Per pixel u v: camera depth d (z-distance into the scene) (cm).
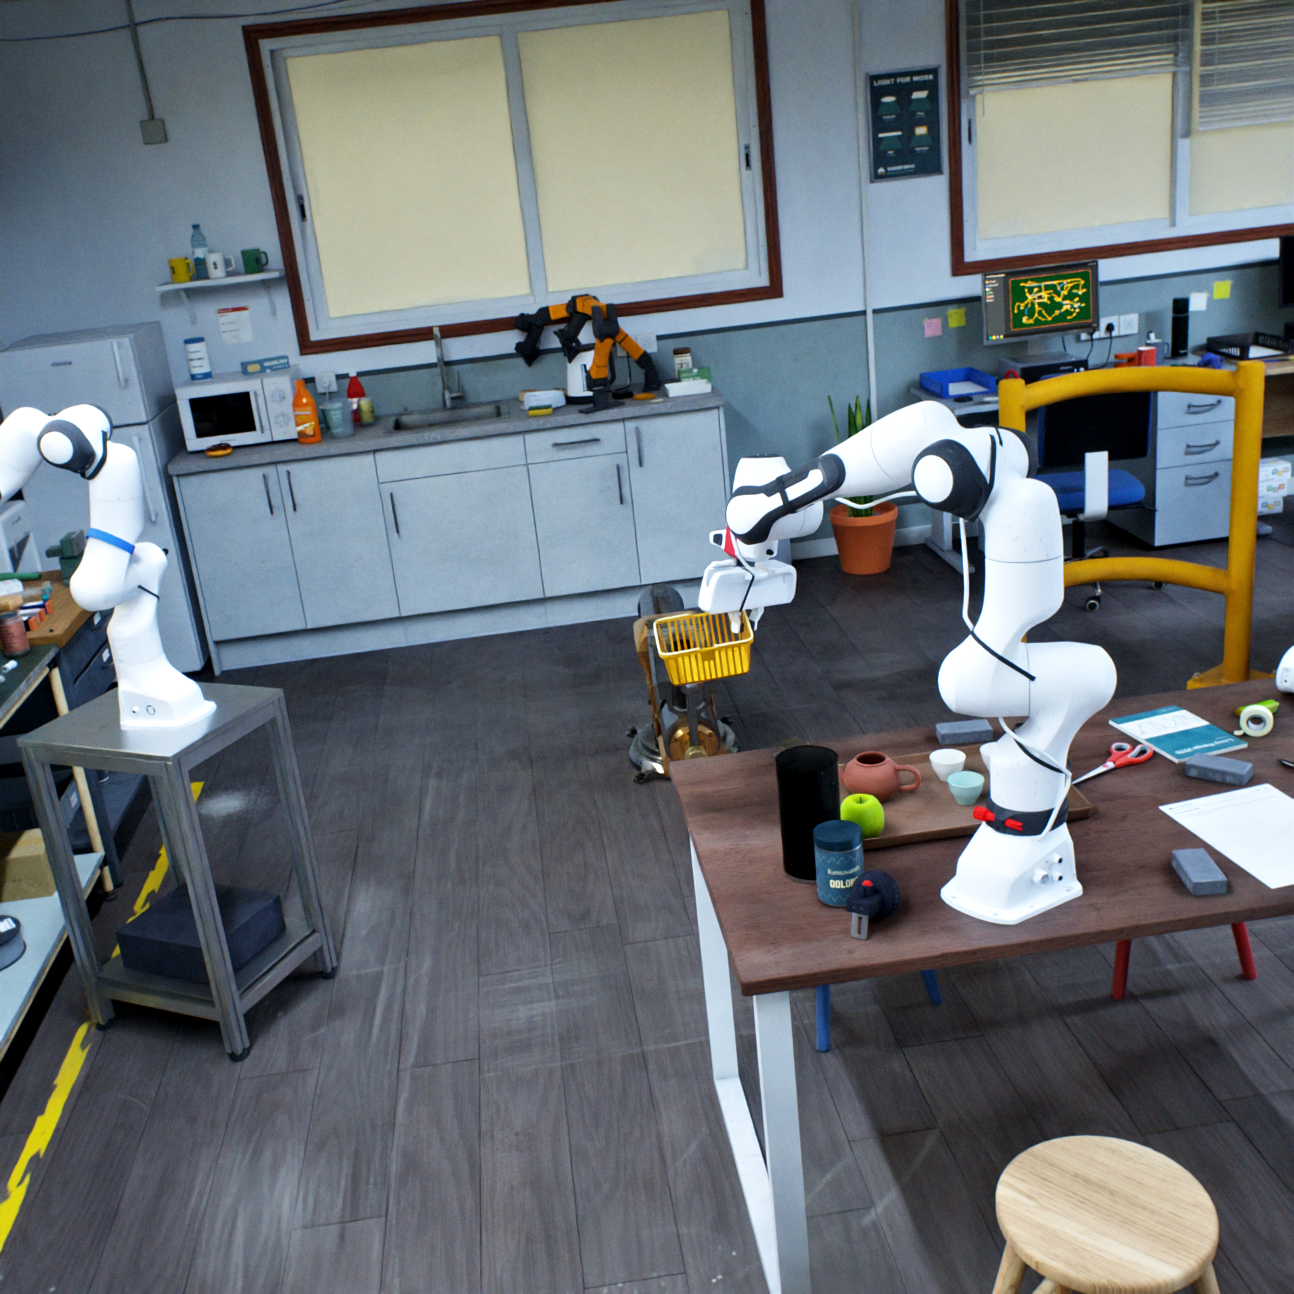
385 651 594.0
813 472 222.0
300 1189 281.2
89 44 559.0
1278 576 562.4
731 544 247.3
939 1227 253.2
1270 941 325.9
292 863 417.1
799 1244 223.1
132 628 312.9
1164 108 614.0
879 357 630.5
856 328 625.3
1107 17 587.0
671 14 578.5
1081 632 527.1
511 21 571.7
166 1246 270.0
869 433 217.9
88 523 559.2
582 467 574.7
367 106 582.0
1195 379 439.2
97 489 300.5
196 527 567.0
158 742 306.7
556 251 604.6
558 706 513.3
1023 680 205.9
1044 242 626.4
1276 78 602.5
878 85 593.0
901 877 225.8
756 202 603.9
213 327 598.1
